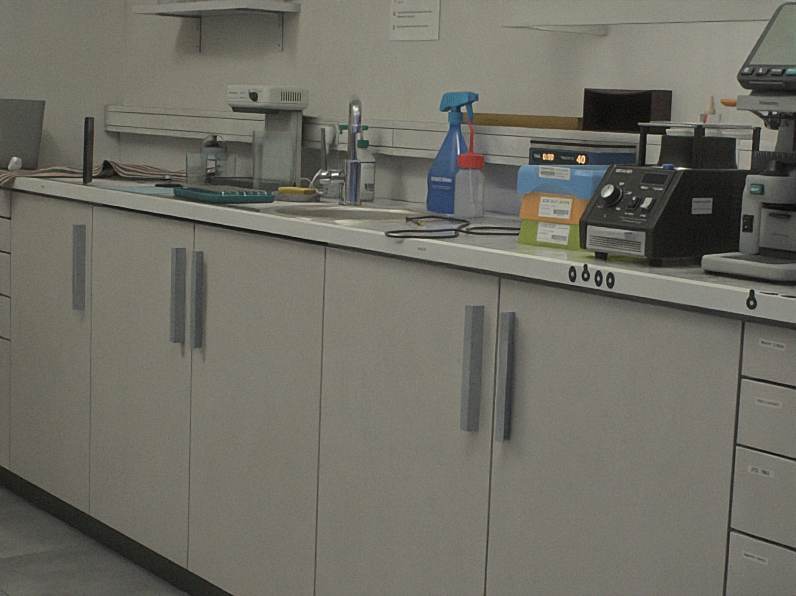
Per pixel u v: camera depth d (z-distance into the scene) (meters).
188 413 3.218
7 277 3.988
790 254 2.129
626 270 2.150
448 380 2.489
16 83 4.434
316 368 2.808
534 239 2.498
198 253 3.126
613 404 2.181
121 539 3.658
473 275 2.423
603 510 2.208
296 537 2.894
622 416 2.167
